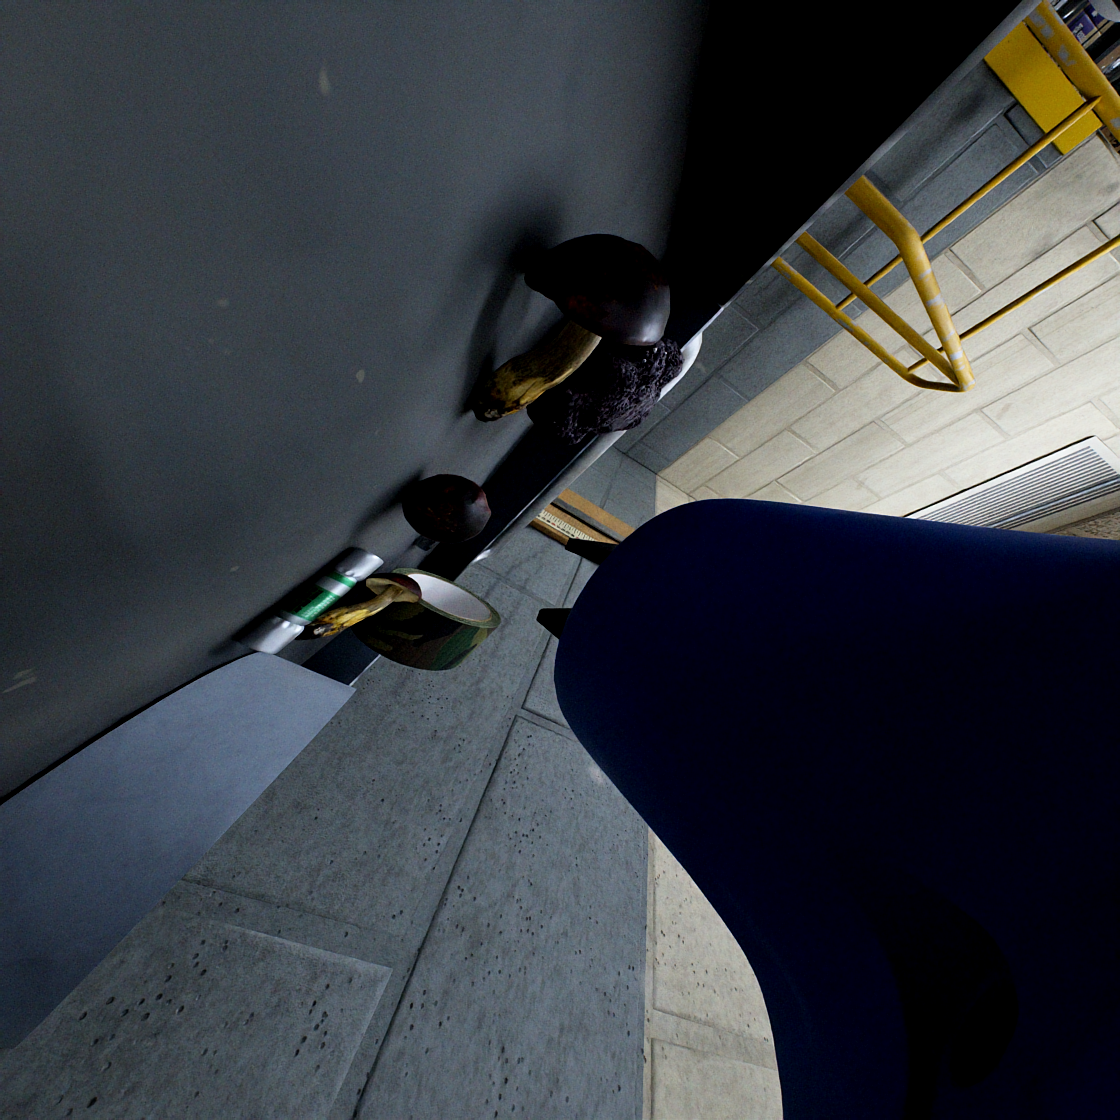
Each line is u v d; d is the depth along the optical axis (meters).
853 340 1.134
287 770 0.250
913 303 1.045
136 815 0.082
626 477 1.301
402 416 0.084
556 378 0.093
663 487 1.496
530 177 0.055
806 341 1.162
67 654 0.057
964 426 1.224
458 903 0.246
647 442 1.518
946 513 1.426
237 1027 0.173
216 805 0.089
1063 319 0.999
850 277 0.771
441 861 0.258
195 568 0.066
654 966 0.279
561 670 0.060
